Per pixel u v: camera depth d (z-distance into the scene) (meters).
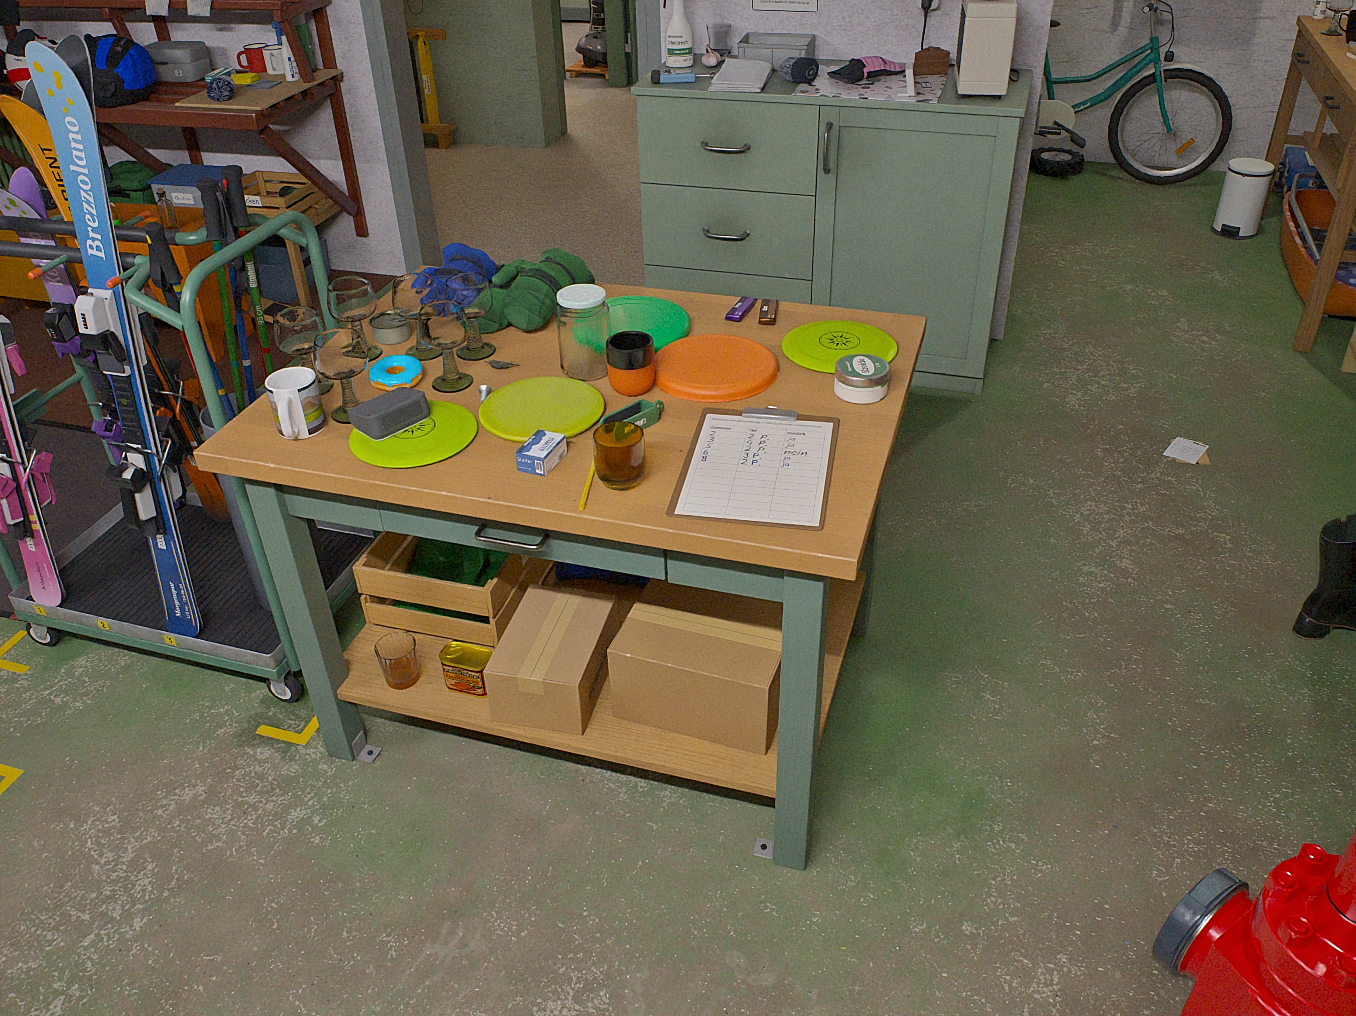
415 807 2.140
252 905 1.965
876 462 1.707
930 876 1.974
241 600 2.450
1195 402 3.316
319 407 1.818
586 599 2.141
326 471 1.735
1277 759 2.164
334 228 4.265
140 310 2.070
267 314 3.932
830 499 1.629
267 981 1.840
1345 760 2.155
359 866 2.029
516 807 2.133
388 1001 1.806
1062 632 2.494
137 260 1.975
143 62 3.598
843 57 3.335
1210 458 3.061
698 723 1.984
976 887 1.951
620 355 1.841
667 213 3.339
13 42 3.630
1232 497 2.904
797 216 3.219
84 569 2.564
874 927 1.893
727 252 3.351
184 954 1.885
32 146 2.048
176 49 3.761
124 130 4.305
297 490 1.860
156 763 2.251
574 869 2.011
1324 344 3.603
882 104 2.953
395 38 3.804
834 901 1.938
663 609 2.048
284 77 3.772
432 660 2.202
